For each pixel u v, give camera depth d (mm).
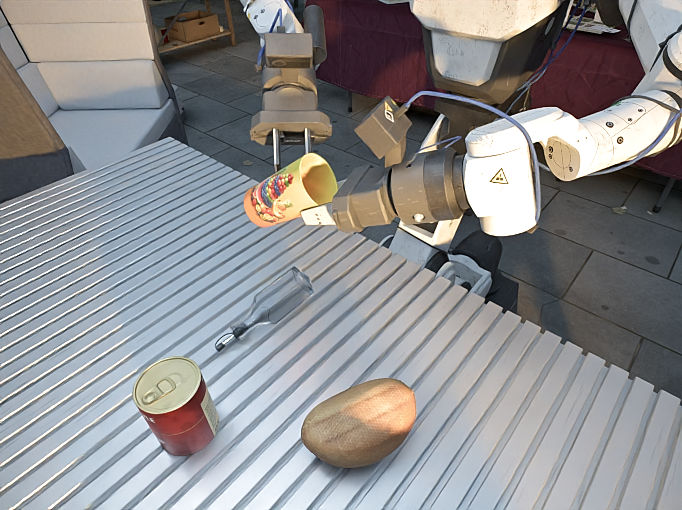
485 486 545
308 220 605
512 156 466
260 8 717
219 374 679
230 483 563
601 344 1589
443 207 510
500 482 549
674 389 1447
